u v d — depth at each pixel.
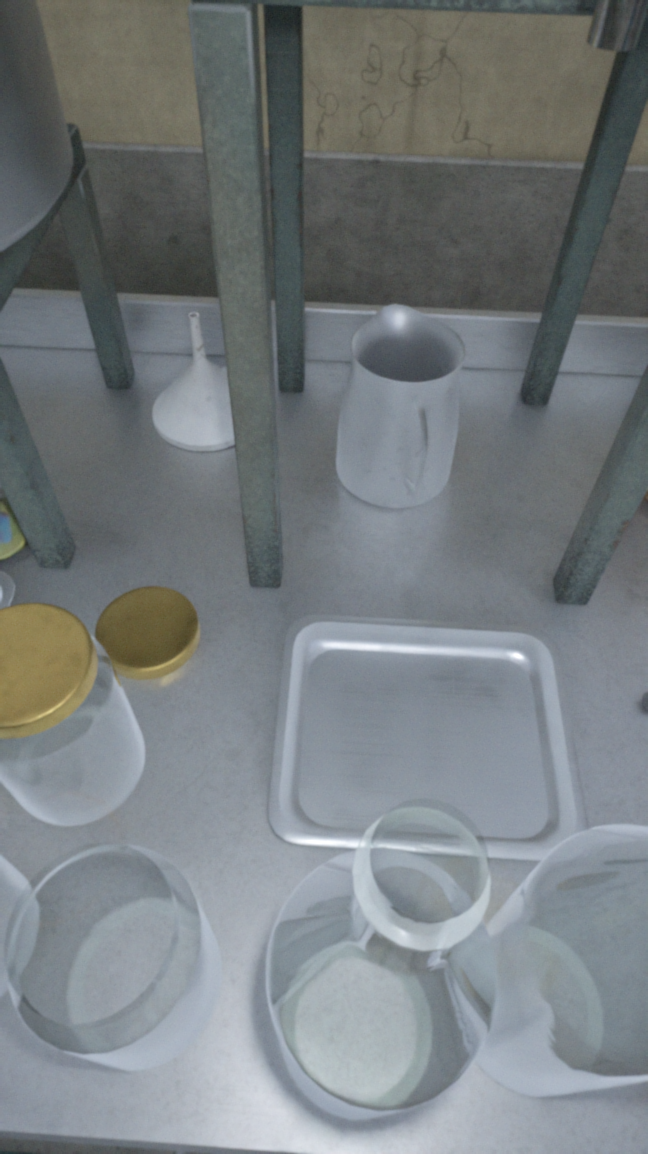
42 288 2.145
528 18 1.589
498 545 0.615
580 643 0.557
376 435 0.582
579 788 0.466
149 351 0.767
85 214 0.591
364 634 0.546
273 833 0.466
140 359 0.762
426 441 0.531
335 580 0.590
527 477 0.665
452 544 0.615
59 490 0.646
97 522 0.624
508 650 0.546
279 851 0.459
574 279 0.618
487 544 0.615
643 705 0.523
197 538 0.615
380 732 0.508
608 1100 0.384
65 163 0.473
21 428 0.491
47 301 0.727
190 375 0.660
